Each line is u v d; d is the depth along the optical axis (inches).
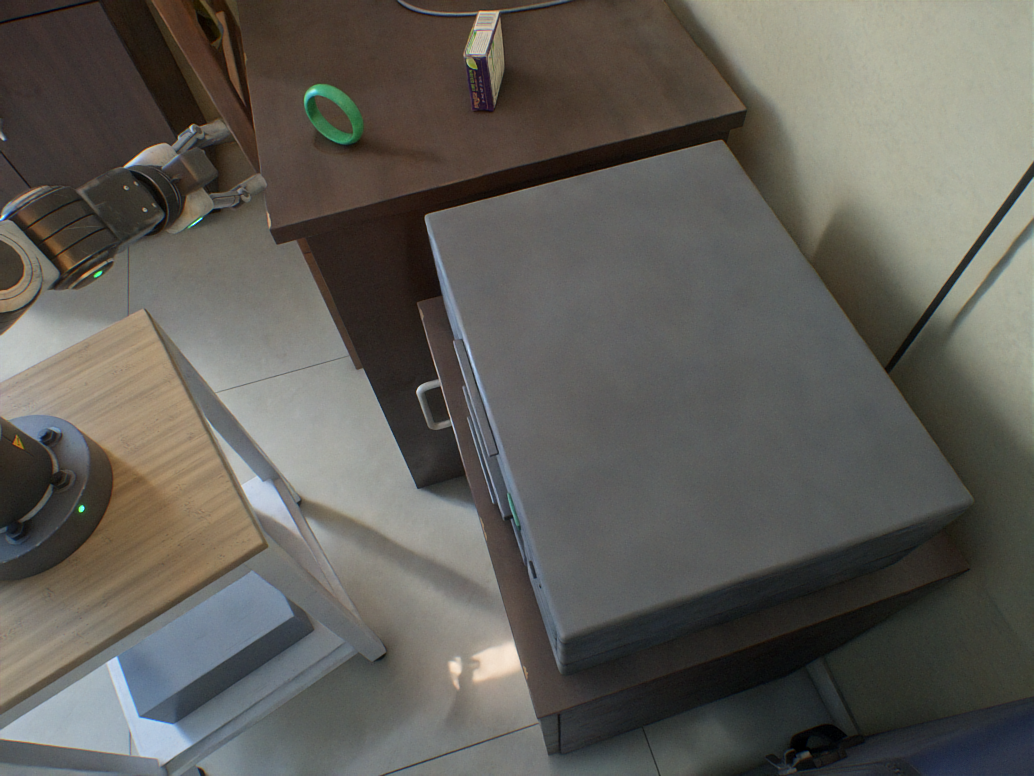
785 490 20.43
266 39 36.28
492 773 43.85
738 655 25.37
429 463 51.33
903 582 24.94
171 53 67.78
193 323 64.40
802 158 31.16
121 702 42.27
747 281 24.57
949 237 24.03
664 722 44.82
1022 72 19.57
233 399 59.74
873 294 28.98
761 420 21.68
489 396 22.69
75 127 57.92
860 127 26.87
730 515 20.13
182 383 31.97
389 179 30.08
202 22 39.46
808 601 24.79
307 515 53.76
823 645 33.55
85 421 31.14
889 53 24.31
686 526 20.03
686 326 23.70
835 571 22.34
